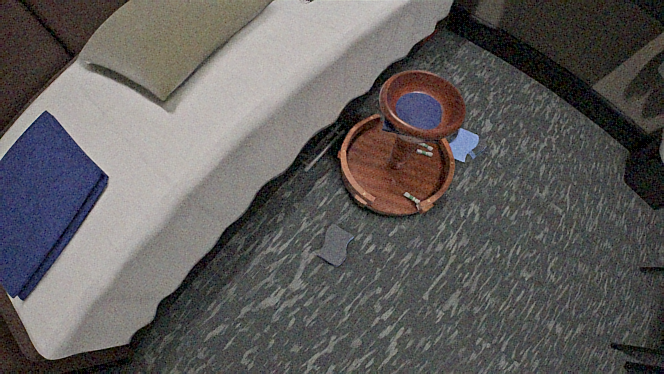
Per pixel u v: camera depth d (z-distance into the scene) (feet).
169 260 2.115
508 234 3.114
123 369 2.607
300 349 2.745
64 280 1.495
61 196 1.547
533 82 3.912
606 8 2.361
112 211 1.640
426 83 2.216
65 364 1.660
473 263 3.014
